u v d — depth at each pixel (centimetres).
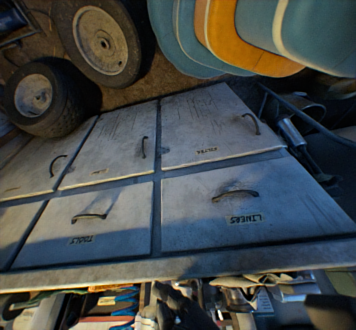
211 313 35.1
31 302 30.1
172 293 17.4
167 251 28.0
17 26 57.6
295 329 42.8
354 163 44.7
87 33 57.5
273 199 29.8
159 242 31.2
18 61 70.3
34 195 51.9
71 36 54.6
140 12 59.9
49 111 61.3
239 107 55.5
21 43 65.1
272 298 50.0
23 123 62.6
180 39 35.6
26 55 68.7
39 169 59.3
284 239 25.0
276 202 29.3
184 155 44.8
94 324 67.8
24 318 61.0
